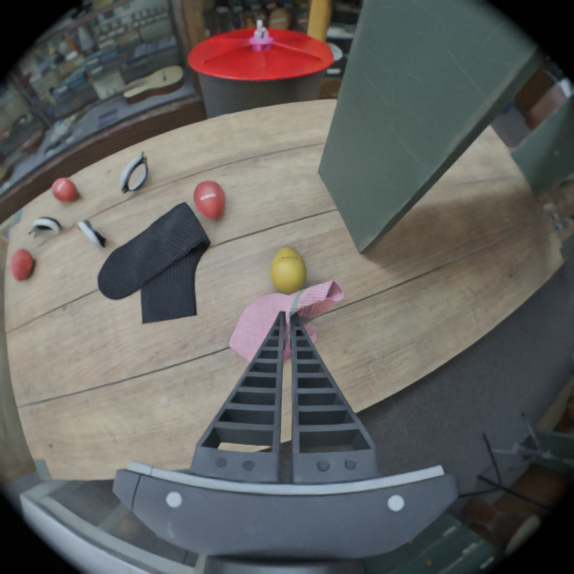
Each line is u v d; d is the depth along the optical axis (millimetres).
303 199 311
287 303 183
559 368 1131
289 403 248
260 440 99
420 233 313
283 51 430
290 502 63
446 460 961
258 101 512
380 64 128
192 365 251
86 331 247
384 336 273
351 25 1188
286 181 317
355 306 280
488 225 333
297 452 84
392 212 201
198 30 803
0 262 285
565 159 261
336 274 288
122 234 283
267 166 322
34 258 263
